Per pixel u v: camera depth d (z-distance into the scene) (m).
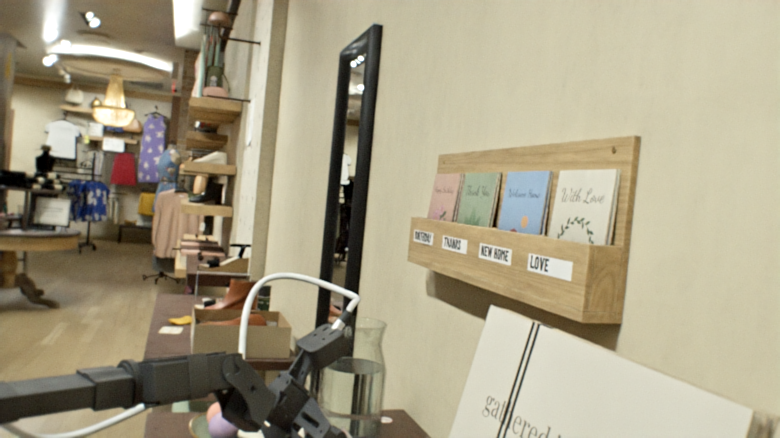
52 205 5.867
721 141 0.566
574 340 0.513
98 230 12.383
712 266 0.564
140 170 12.315
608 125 0.721
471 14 1.105
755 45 0.538
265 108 3.314
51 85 11.926
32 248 5.579
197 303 2.989
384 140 1.529
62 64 9.362
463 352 1.030
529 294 0.756
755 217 0.525
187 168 4.473
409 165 1.346
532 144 0.877
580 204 0.730
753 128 0.534
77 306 6.134
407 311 1.289
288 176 2.862
